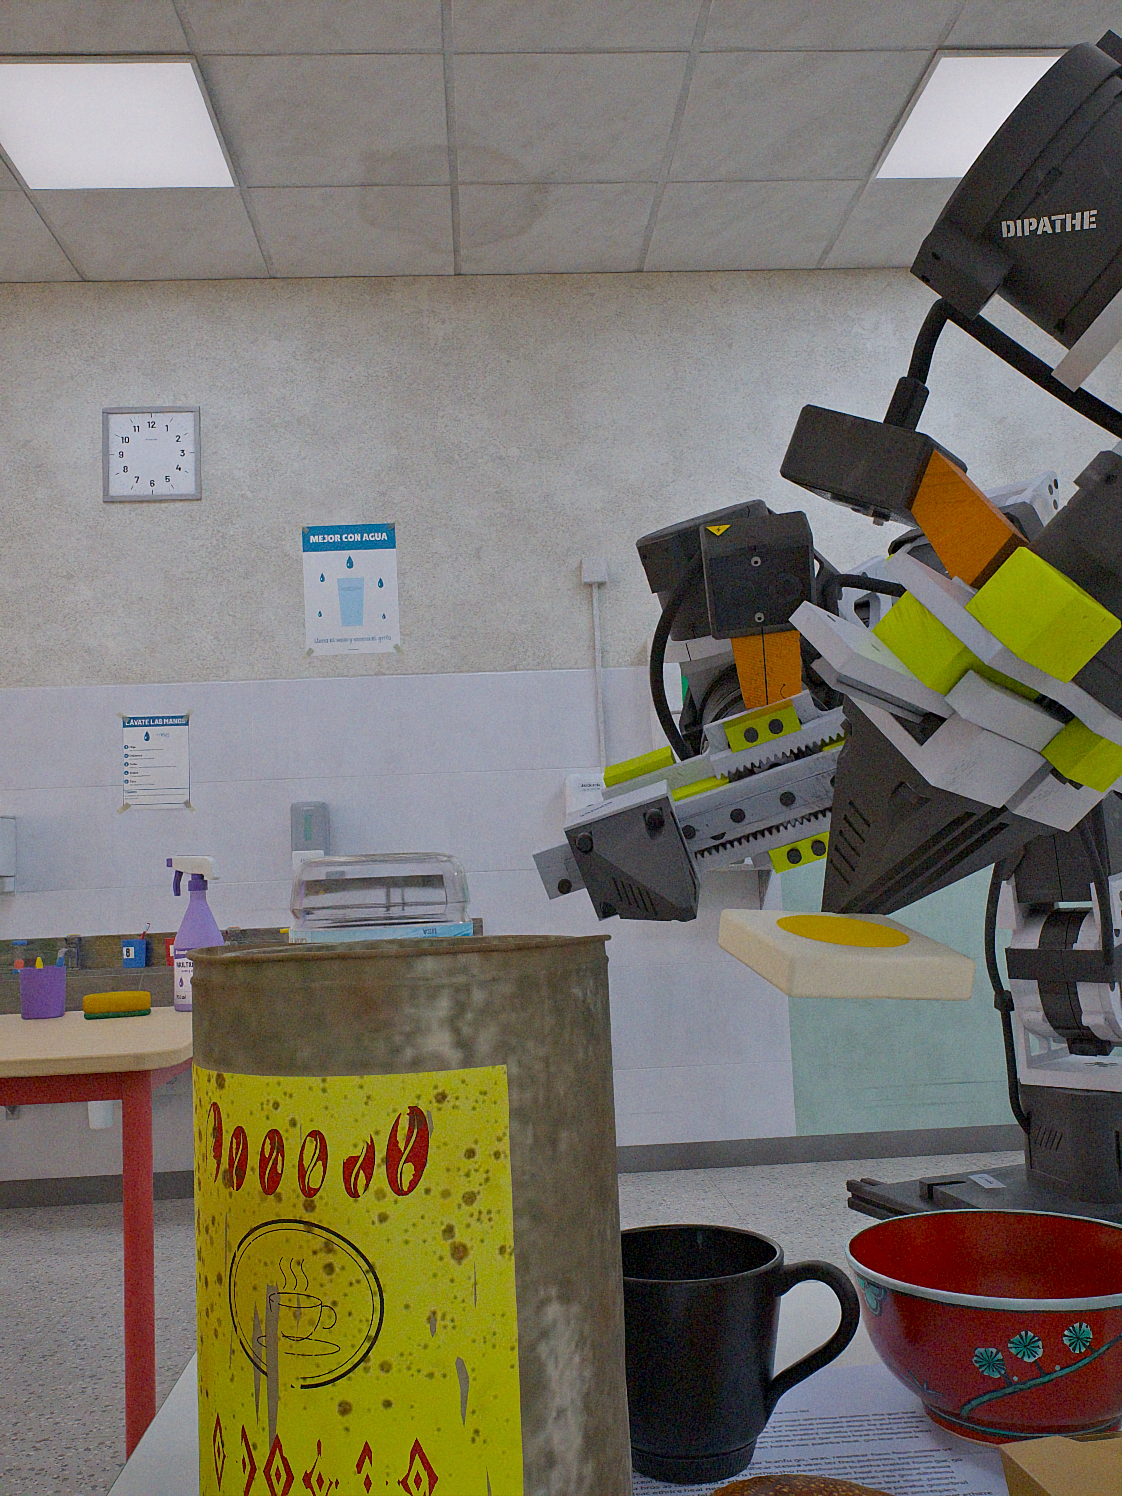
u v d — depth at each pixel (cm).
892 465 38.1
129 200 377.1
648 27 310.4
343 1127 39.7
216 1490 41.3
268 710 414.2
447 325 430.4
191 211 384.6
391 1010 40.0
